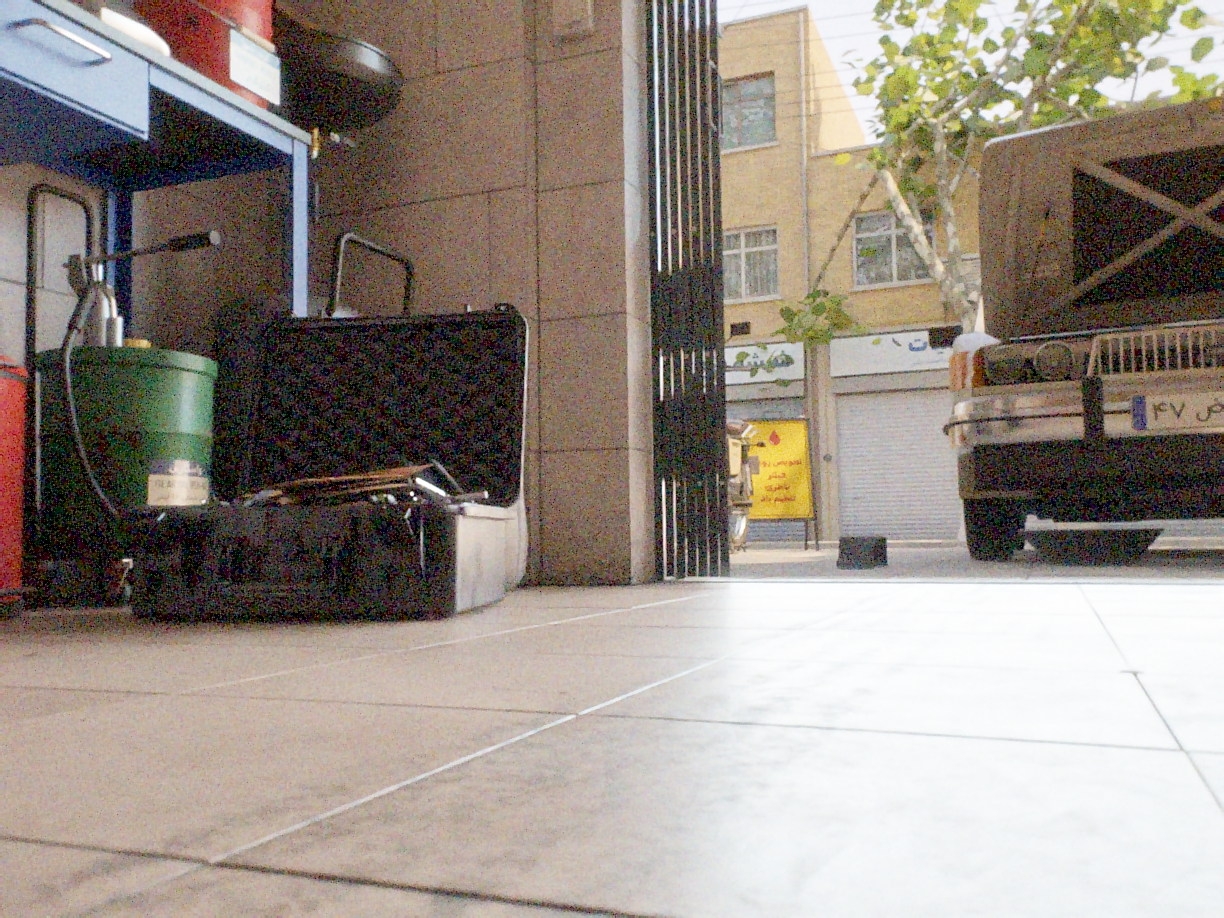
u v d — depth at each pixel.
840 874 0.306
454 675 0.771
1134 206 3.719
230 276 2.434
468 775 0.440
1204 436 3.065
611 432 2.236
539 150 2.343
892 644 0.942
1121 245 3.833
